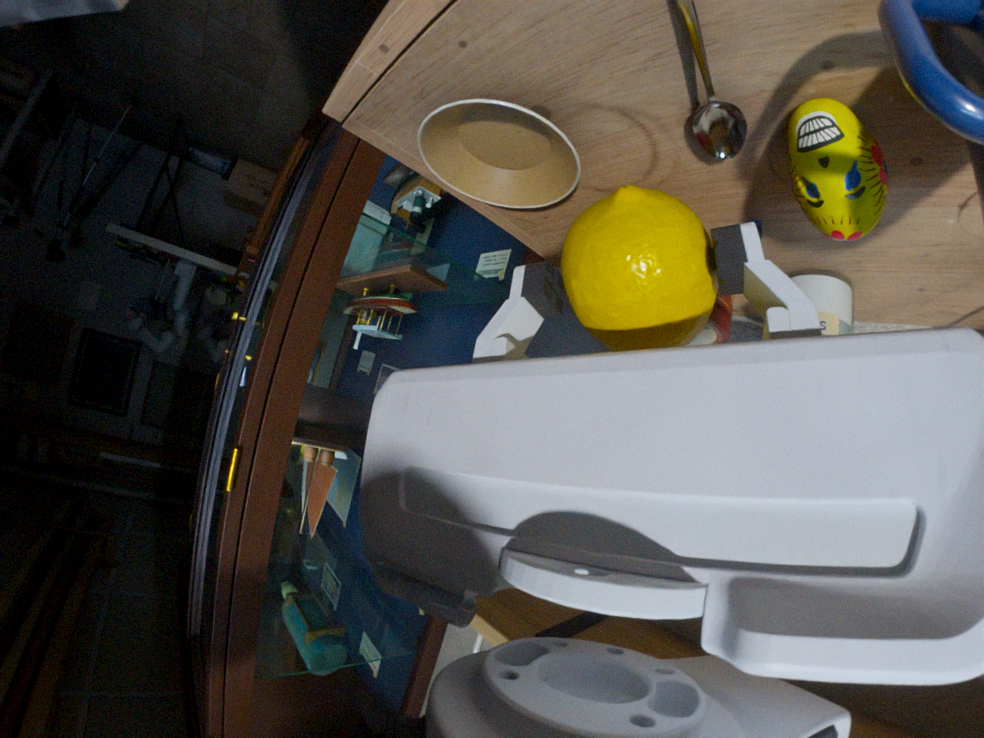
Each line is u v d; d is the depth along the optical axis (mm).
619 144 199
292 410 402
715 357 80
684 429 79
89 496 1683
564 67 155
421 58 169
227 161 1847
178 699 811
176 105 1352
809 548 55
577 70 154
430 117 189
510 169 252
